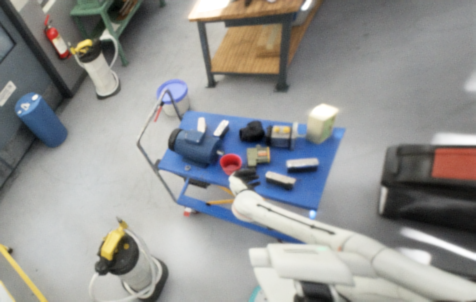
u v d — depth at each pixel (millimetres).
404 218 2018
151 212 2691
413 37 2649
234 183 1213
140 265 2017
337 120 2468
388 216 2026
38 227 3159
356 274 643
